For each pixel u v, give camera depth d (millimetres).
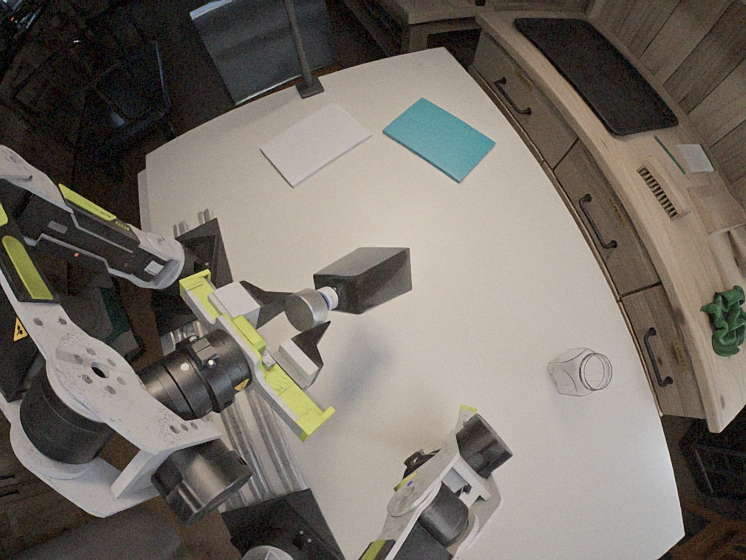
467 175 616
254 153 642
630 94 577
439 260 579
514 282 568
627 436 497
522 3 748
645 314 587
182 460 158
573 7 722
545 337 545
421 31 833
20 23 920
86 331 1135
